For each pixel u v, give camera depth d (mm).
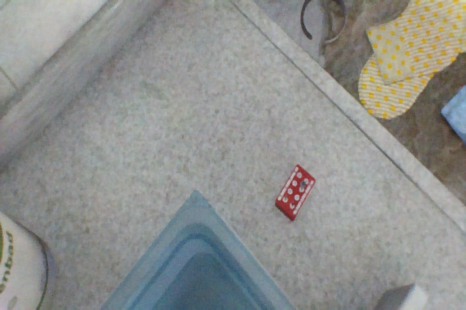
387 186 515
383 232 498
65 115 558
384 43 568
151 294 405
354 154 530
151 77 573
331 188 517
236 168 528
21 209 518
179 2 611
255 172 526
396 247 492
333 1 603
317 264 488
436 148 528
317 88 562
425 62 557
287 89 562
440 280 479
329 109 551
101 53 562
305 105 553
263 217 507
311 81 567
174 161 533
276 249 495
